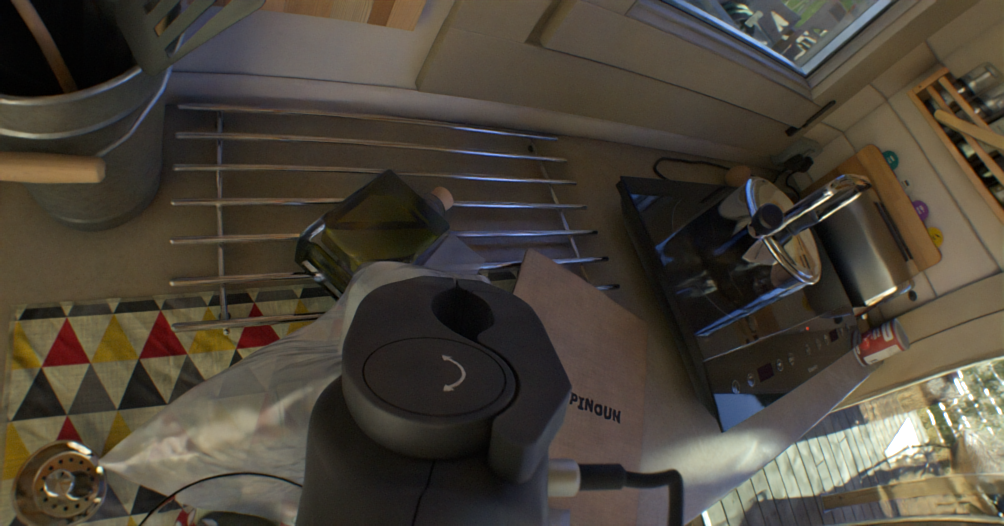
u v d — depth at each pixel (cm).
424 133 58.5
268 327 38.8
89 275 33.0
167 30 21.8
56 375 28.4
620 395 52.7
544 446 10.7
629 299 61.5
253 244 41.6
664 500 49.0
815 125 91.4
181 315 35.6
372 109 55.8
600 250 63.4
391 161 53.9
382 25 42.0
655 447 52.0
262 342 37.9
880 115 95.2
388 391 10.8
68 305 31.0
